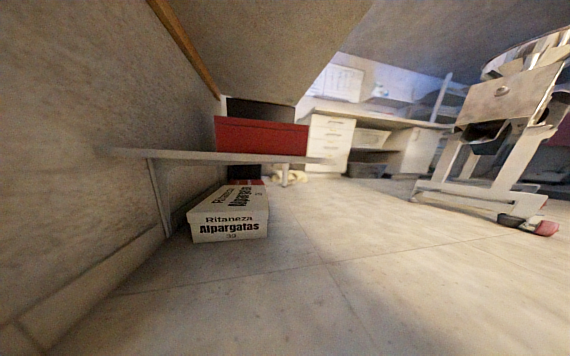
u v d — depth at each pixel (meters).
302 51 0.446
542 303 0.221
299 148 0.277
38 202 0.143
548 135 0.602
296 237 0.374
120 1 0.228
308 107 1.752
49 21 0.150
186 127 0.443
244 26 0.369
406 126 1.550
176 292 0.212
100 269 0.193
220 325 0.173
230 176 1.136
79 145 0.176
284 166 0.945
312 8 0.317
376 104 1.937
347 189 1.024
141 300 0.198
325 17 0.336
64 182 0.163
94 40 0.192
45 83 0.148
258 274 0.251
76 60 0.173
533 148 0.452
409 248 0.348
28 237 0.137
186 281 0.231
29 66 0.137
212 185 0.704
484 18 1.189
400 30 1.331
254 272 0.255
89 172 0.187
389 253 0.325
